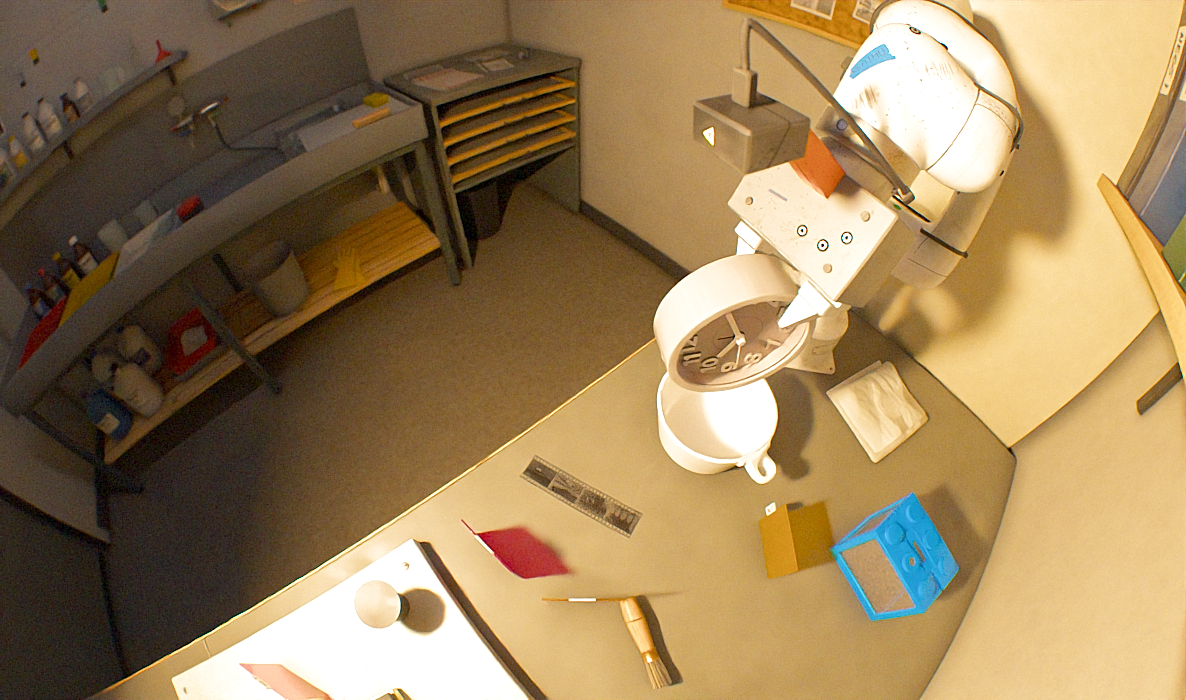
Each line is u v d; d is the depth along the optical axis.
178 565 1.065
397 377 1.658
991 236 0.386
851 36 0.747
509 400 1.584
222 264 1.565
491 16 1.734
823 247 0.223
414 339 1.782
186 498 1.258
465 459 1.435
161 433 1.446
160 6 0.716
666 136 1.530
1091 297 0.260
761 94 0.173
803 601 0.373
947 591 0.336
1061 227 0.276
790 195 0.240
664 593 0.399
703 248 1.722
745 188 0.271
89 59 0.605
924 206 0.465
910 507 0.331
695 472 0.488
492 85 1.442
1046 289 0.329
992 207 0.366
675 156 1.556
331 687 0.300
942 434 0.482
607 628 0.378
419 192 2.087
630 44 1.370
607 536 0.444
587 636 0.373
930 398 0.524
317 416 1.541
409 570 0.396
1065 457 0.294
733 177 1.389
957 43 0.157
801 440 0.504
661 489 0.477
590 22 1.438
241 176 1.337
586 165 2.049
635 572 0.416
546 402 1.575
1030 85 0.229
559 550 0.436
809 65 0.910
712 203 1.543
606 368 1.663
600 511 0.463
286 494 1.321
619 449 0.512
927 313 0.540
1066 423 0.329
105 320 0.829
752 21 0.133
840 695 0.290
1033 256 0.334
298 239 1.870
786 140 0.159
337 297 1.618
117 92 0.729
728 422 0.522
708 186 1.510
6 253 0.628
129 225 1.130
